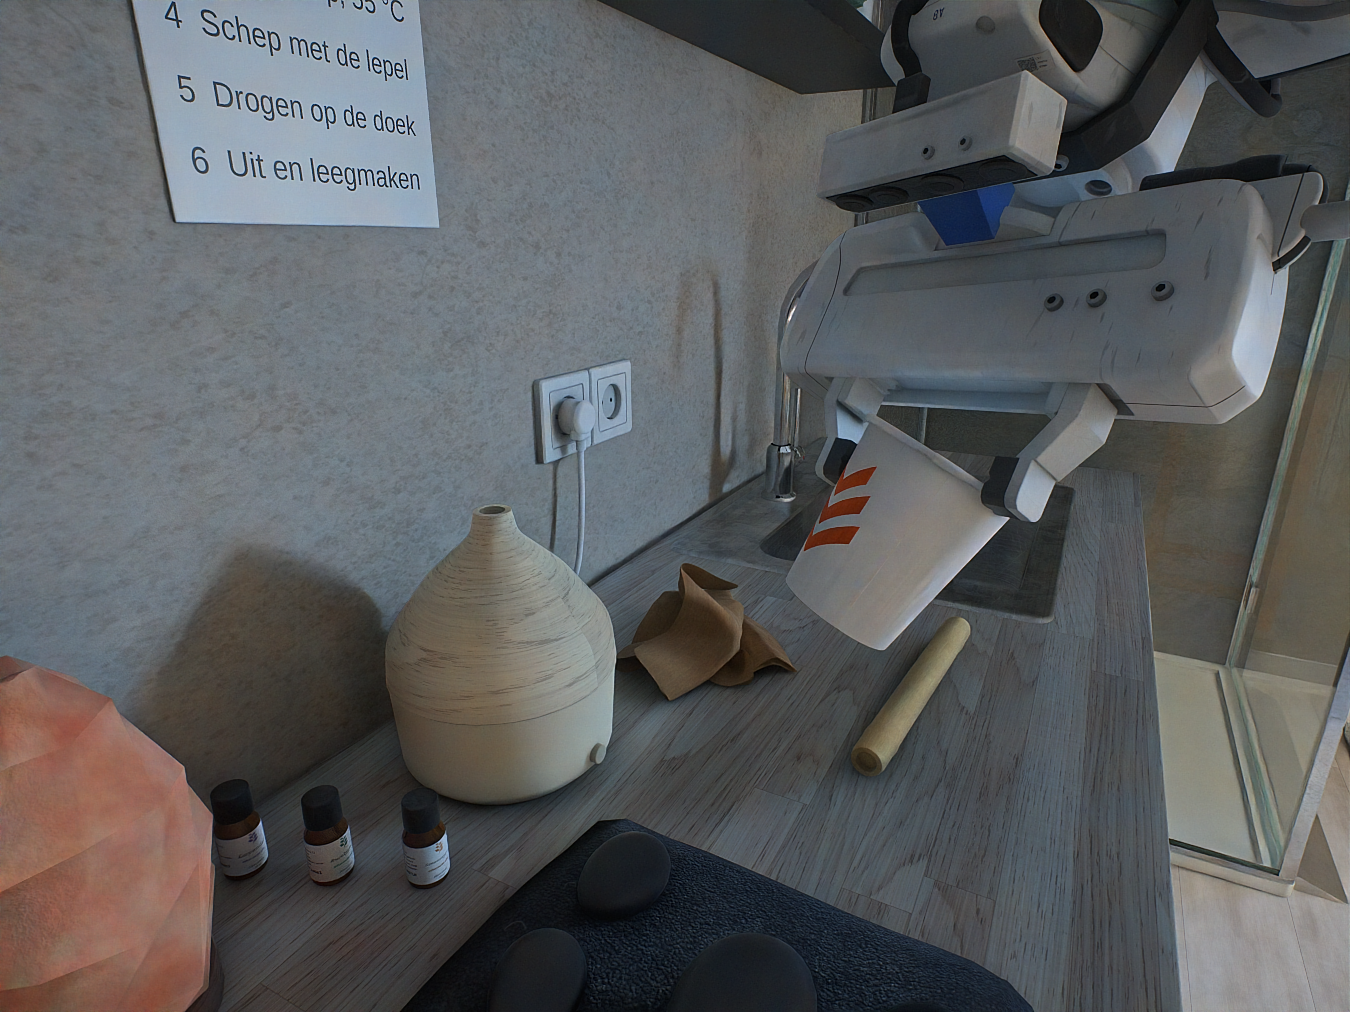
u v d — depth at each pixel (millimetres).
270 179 499
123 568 460
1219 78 300
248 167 485
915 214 342
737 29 867
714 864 488
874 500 302
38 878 307
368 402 597
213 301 482
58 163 402
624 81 826
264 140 492
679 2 769
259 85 484
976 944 440
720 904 454
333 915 458
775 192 1224
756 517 1112
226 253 485
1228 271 238
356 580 613
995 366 289
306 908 463
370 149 561
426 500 666
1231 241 242
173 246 457
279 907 463
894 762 593
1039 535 1045
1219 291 238
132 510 459
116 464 448
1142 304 255
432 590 533
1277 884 1611
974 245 322
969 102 262
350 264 565
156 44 430
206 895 379
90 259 421
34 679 329
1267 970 1456
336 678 610
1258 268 238
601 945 424
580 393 827
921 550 299
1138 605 850
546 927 435
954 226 309
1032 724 640
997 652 752
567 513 855
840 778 575
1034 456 271
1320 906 1596
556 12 717
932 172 276
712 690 688
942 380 333
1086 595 874
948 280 328
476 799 533
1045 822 532
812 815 538
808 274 1073
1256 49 302
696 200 1004
